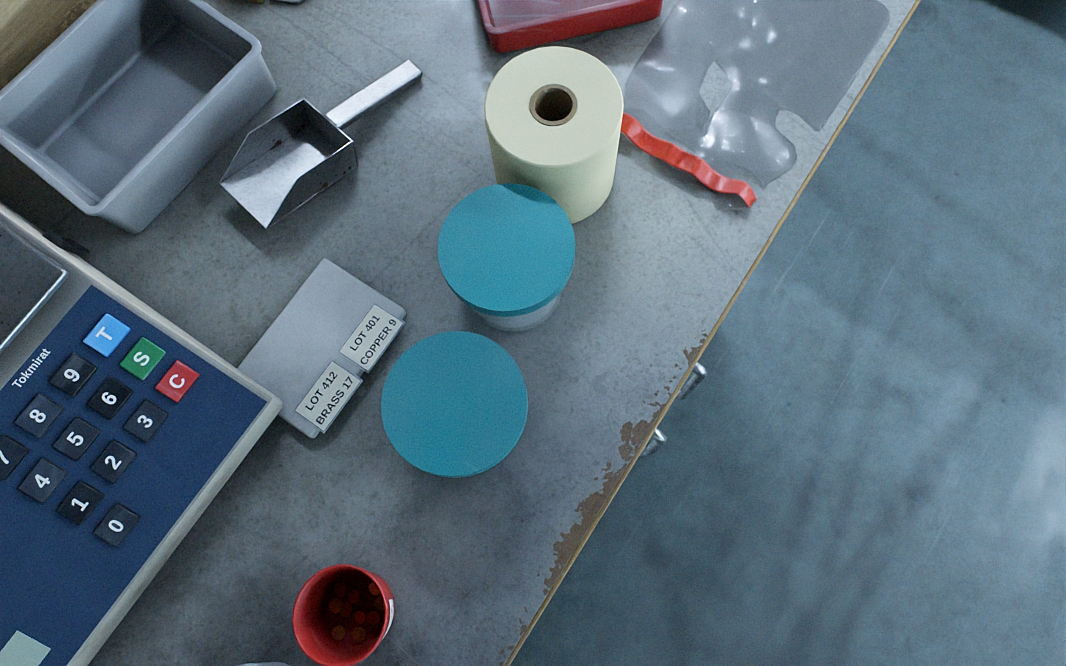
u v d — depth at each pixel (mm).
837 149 1531
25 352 434
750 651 1262
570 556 468
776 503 1331
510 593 463
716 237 526
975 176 1497
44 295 428
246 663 460
